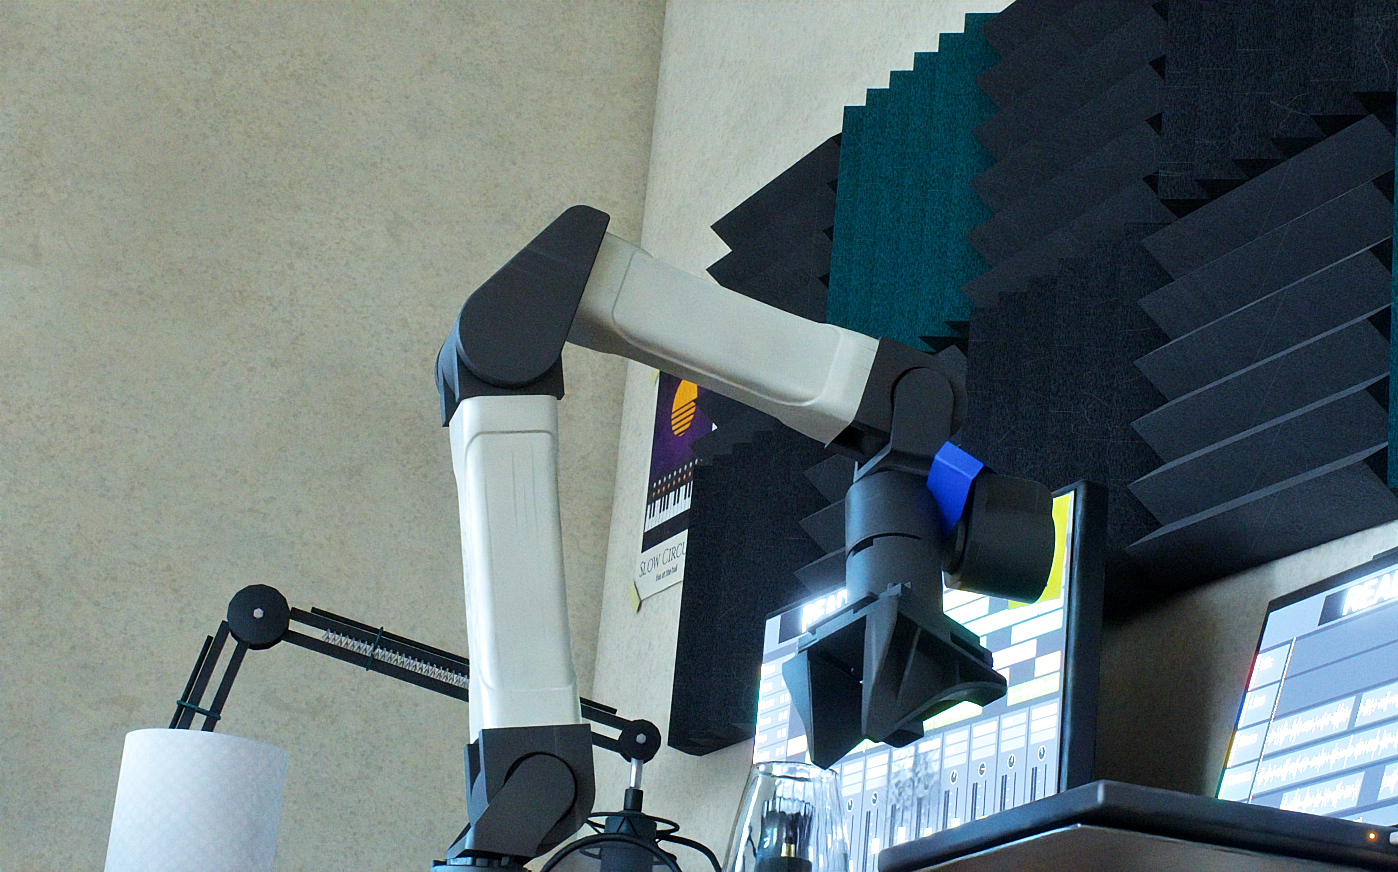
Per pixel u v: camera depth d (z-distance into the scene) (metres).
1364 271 2.013
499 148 3.494
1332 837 1.598
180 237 3.310
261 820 2.211
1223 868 1.667
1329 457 2.041
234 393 3.290
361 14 3.467
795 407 1.753
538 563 1.681
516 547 1.681
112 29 3.340
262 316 3.325
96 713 3.142
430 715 3.286
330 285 3.367
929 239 2.664
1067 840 1.632
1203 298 2.219
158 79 3.347
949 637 1.668
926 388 1.749
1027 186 2.551
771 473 2.888
